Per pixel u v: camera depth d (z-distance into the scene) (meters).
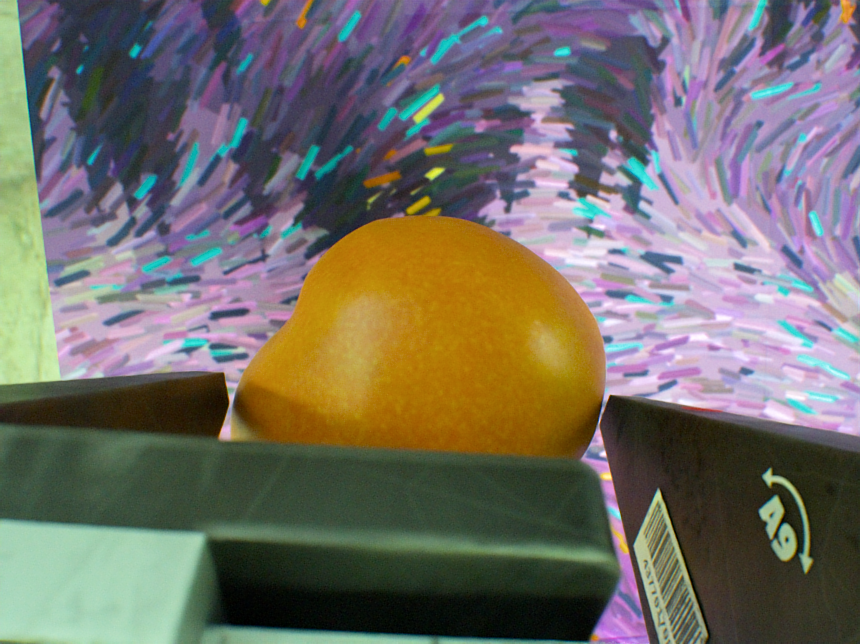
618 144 0.227
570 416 0.129
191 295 0.228
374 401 0.121
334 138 0.223
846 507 0.066
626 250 0.232
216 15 0.215
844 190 0.233
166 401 0.107
